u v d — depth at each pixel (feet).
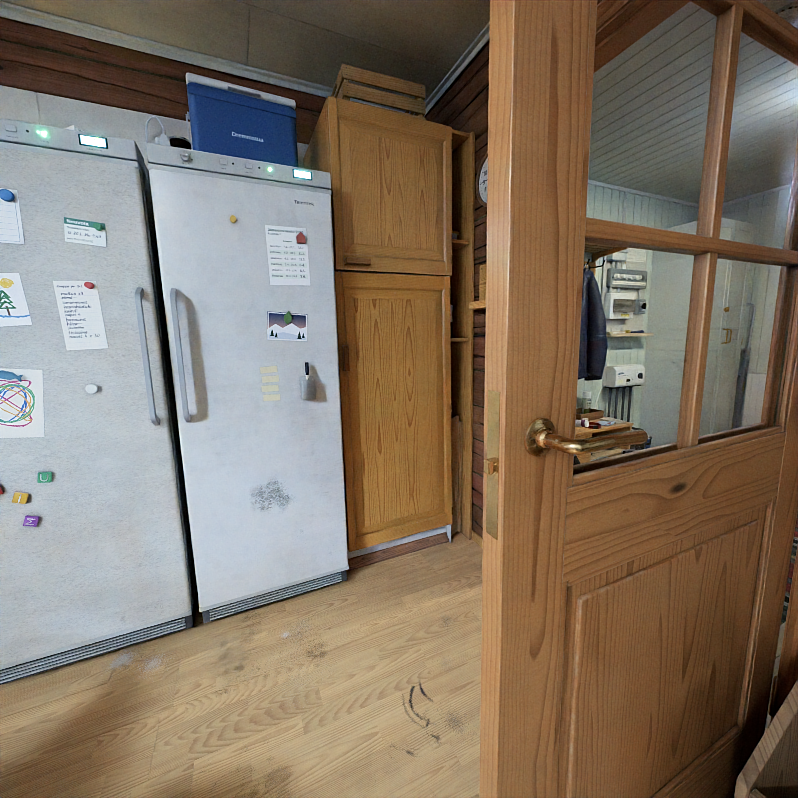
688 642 2.255
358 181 4.978
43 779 3.103
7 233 3.382
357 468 5.532
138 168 3.739
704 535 2.208
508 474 1.439
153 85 5.383
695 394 1.965
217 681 3.962
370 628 4.638
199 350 4.153
